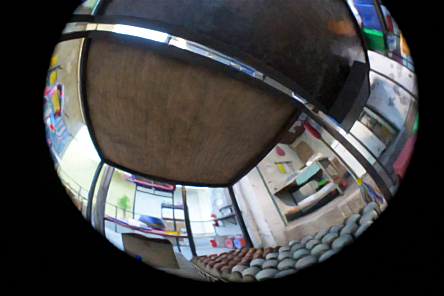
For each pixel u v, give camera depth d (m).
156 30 0.186
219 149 0.453
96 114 0.238
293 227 0.619
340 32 0.295
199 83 0.304
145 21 0.162
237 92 0.344
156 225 0.503
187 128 0.367
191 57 0.242
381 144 0.386
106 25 0.830
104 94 0.225
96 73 0.183
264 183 1.394
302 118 3.335
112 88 0.230
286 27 0.267
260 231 0.753
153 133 0.345
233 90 0.338
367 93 0.427
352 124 0.543
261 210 0.958
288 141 3.233
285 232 0.633
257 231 0.756
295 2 0.219
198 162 0.471
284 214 0.979
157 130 0.343
